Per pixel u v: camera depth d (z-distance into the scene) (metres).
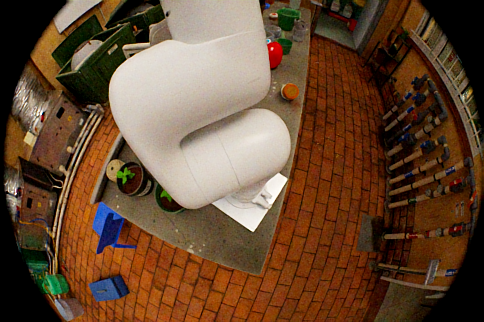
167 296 0.967
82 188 1.244
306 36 0.812
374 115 1.596
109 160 0.446
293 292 1.004
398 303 0.796
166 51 0.093
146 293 0.956
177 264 1.075
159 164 0.133
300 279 1.043
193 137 0.182
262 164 0.187
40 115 0.855
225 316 0.929
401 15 0.804
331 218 1.207
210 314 0.931
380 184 1.301
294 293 1.001
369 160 1.387
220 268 1.080
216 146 0.173
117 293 0.790
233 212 0.452
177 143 0.149
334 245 1.129
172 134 0.127
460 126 0.407
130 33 1.393
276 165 0.200
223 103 0.126
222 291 1.012
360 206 1.234
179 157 0.161
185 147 0.174
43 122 0.816
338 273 1.041
